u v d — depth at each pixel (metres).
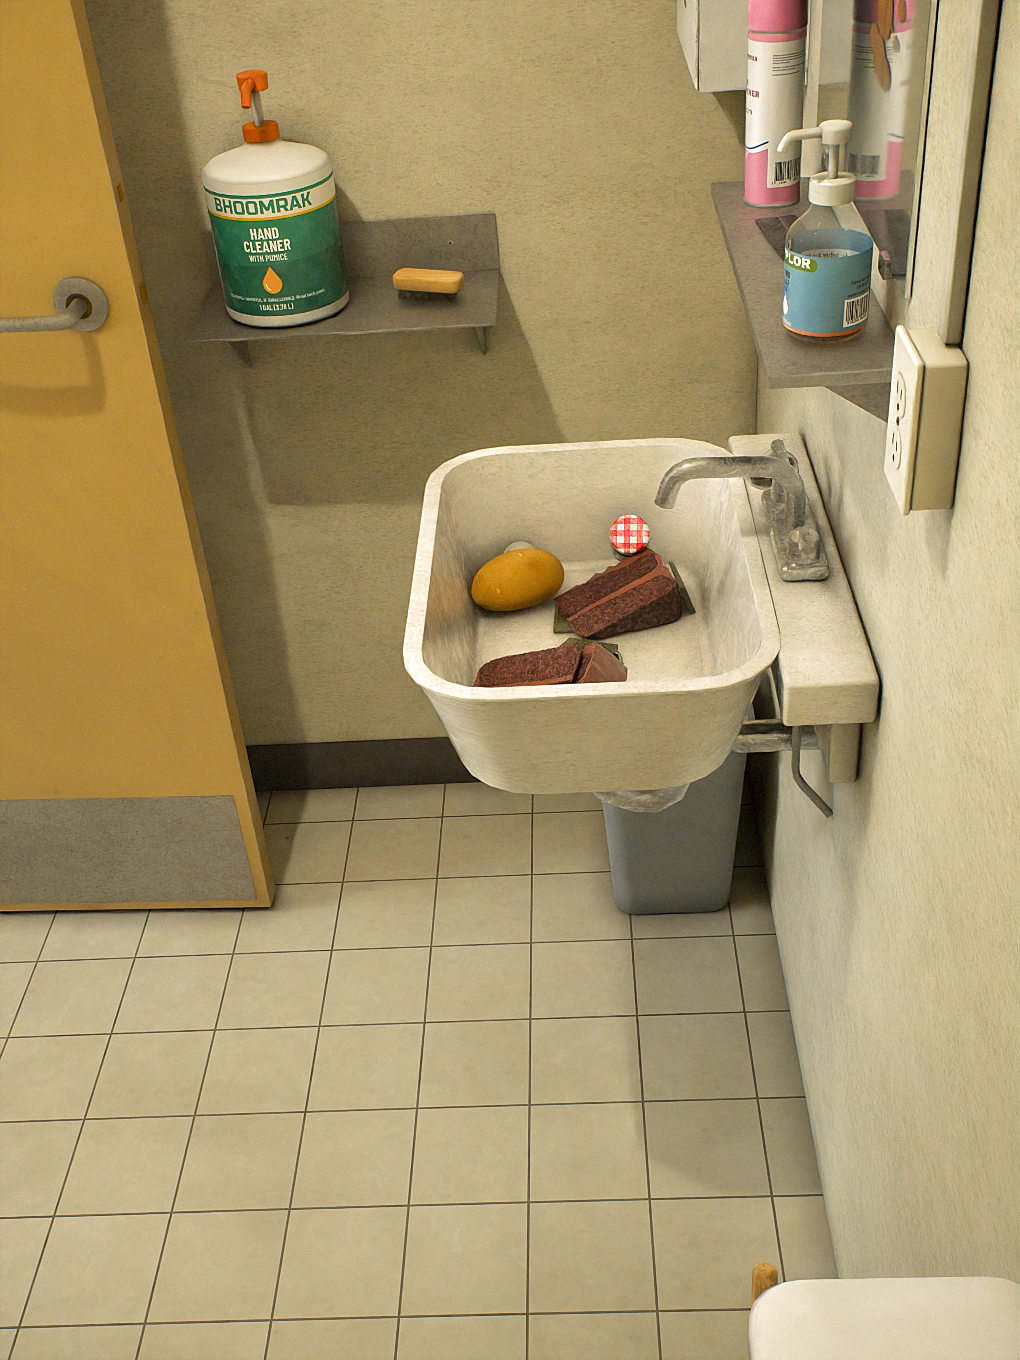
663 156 1.983
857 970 1.538
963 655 1.040
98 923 2.371
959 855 1.079
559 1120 1.994
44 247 1.757
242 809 2.241
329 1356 1.744
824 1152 1.844
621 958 2.228
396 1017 2.164
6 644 2.089
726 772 2.111
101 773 2.215
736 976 2.183
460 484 1.737
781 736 1.662
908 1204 1.331
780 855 2.147
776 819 2.175
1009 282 0.892
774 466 1.480
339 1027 2.156
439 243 2.051
